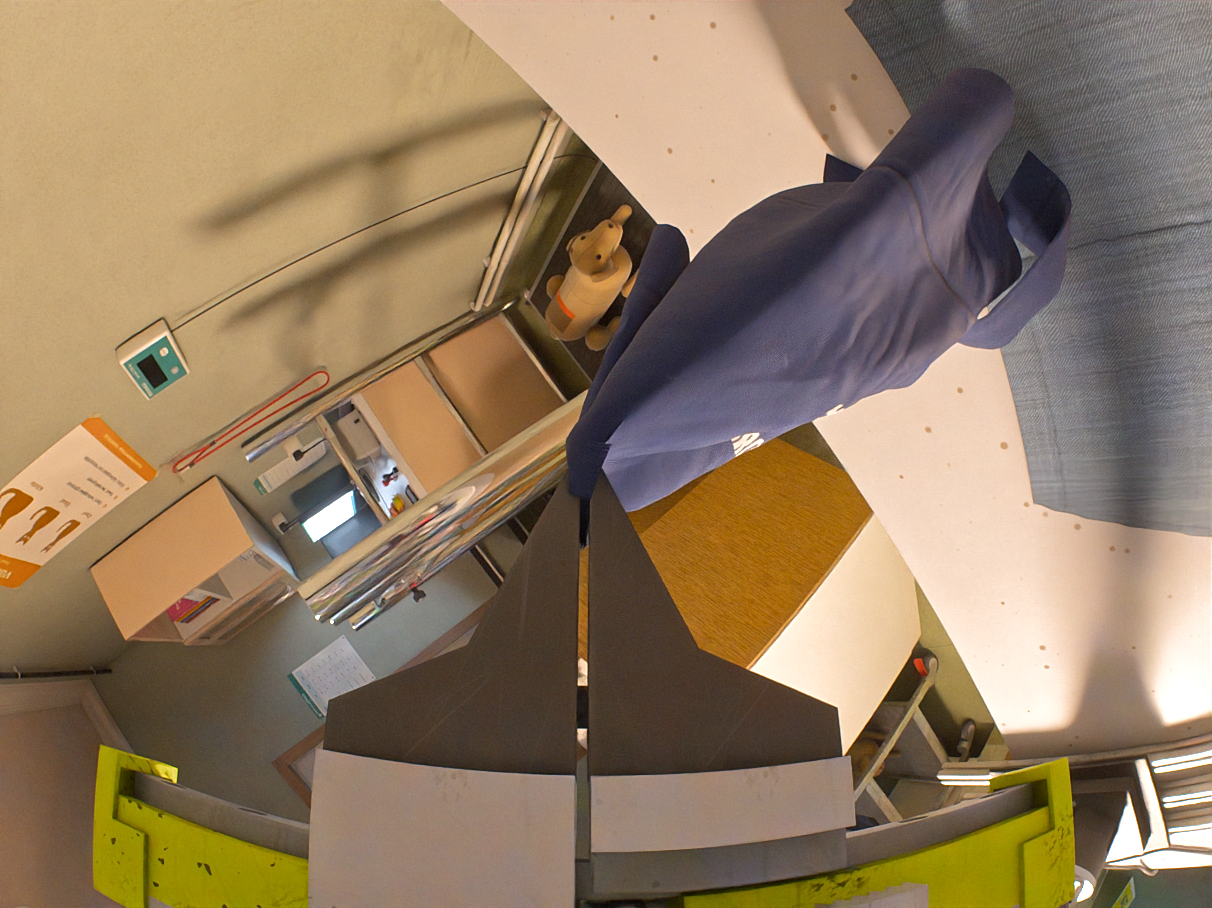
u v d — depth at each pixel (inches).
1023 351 10.69
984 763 17.83
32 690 57.24
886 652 56.70
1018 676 14.99
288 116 29.38
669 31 12.67
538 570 3.78
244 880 2.35
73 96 14.95
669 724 2.97
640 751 2.87
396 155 41.47
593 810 2.59
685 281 5.49
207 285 37.30
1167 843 9.67
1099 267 8.27
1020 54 7.09
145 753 82.35
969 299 7.69
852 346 5.90
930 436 14.02
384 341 72.16
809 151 12.23
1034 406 11.07
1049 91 7.11
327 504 92.46
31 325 23.39
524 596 3.61
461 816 2.51
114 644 80.34
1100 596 11.45
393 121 37.38
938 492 14.67
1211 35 3.40
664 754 2.87
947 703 64.72
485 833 2.47
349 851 2.31
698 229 16.23
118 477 46.25
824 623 47.90
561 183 65.53
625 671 3.23
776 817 2.57
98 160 19.74
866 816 56.59
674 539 52.08
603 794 2.64
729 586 47.43
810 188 8.20
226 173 29.46
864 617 52.54
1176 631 9.49
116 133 19.44
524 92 44.56
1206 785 8.45
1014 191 8.91
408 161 43.31
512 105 45.36
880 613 54.73
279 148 31.36
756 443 6.30
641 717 2.99
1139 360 8.36
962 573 15.24
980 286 7.85
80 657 69.84
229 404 55.00
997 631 15.03
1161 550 9.42
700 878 2.67
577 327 68.89
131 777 2.75
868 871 2.66
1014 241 8.96
